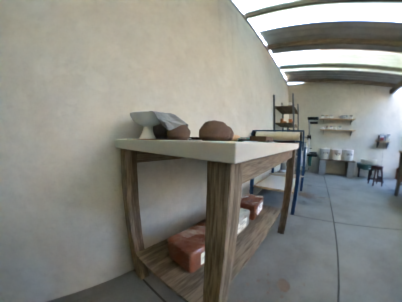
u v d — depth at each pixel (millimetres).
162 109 890
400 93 2018
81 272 506
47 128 440
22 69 318
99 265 588
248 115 1838
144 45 744
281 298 536
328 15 1295
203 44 1130
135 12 657
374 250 631
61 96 471
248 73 1824
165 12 811
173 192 990
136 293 572
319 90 3610
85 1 436
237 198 334
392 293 268
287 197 1144
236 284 679
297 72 3382
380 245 647
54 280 388
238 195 337
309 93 3810
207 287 348
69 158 520
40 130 418
